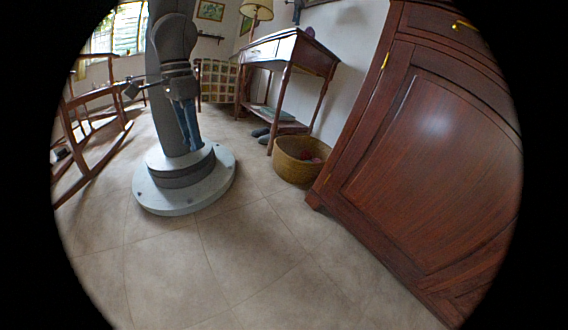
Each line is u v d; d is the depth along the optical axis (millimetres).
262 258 333
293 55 444
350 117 323
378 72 221
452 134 133
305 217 503
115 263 122
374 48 427
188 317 135
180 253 259
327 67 604
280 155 585
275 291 259
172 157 384
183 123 243
